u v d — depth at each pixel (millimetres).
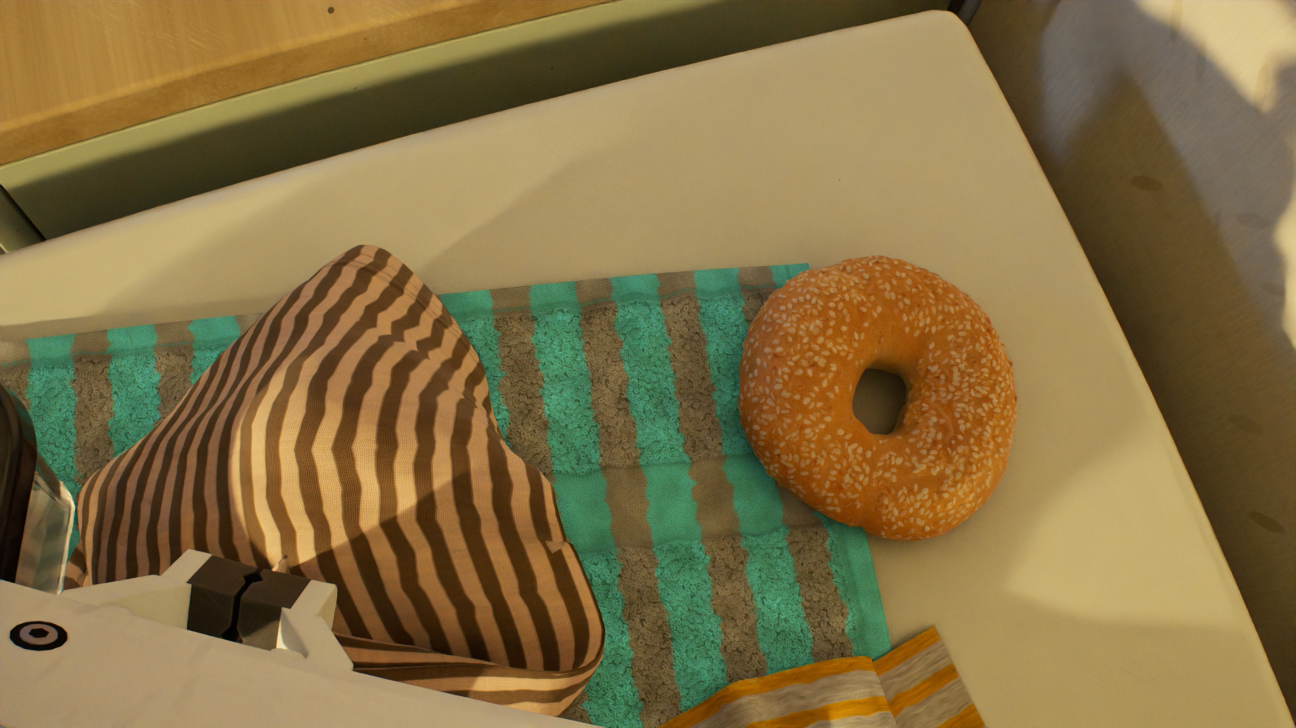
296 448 255
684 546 336
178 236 353
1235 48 395
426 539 258
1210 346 460
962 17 498
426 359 291
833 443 327
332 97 449
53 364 331
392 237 361
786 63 400
